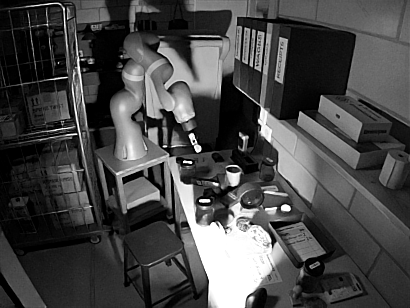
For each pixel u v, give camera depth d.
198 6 3.490
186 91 1.430
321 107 0.920
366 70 0.904
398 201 0.607
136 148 1.856
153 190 2.120
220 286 0.967
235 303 0.906
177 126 2.990
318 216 1.295
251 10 3.605
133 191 2.096
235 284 0.974
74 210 1.877
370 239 0.970
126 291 1.696
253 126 3.931
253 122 3.945
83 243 2.016
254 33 1.068
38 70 2.900
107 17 3.183
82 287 1.679
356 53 0.934
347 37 0.908
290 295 0.915
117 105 1.675
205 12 3.557
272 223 1.220
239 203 1.377
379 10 0.788
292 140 1.450
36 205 1.949
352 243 1.071
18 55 3.028
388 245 0.884
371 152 0.712
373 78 0.880
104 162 1.861
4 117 1.482
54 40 3.084
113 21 3.212
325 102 0.893
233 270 1.030
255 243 1.114
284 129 1.513
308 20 1.167
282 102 0.959
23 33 2.821
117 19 3.236
